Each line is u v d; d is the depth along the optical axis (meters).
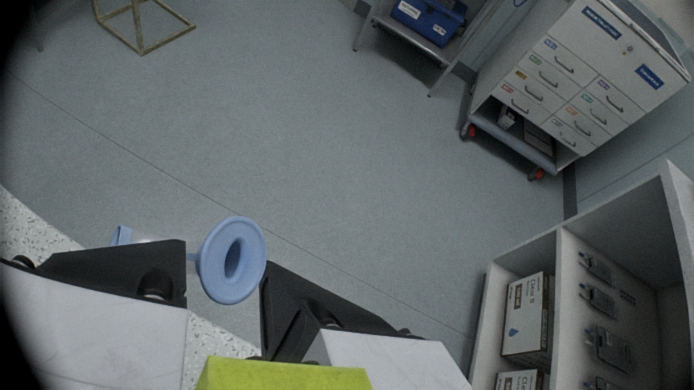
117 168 1.130
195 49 1.526
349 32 2.049
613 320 1.007
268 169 1.368
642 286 1.158
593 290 1.020
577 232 1.120
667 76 1.277
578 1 1.221
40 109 1.102
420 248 1.465
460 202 1.697
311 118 1.590
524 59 1.478
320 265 1.254
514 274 1.428
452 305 1.386
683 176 0.818
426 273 1.415
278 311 0.106
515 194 1.897
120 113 1.231
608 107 1.486
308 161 1.463
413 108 1.921
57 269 0.061
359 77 1.872
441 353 0.095
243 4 1.812
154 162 1.196
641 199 0.923
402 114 1.858
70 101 1.168
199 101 1.398
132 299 0.060
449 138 1.913
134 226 1.065
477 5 1.893
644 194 0.907
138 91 1.306
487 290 1.334
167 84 1.376
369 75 1.915
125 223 1.057
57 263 0.063
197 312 1.020
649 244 1.036
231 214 1.218
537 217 1.876
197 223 1.155
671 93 1.318
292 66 1.713
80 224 0.996
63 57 1.236
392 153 1.682
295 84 1.659
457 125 2.002
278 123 1.502
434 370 0.087
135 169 1.155
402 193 1.579
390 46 2.143
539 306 1.152
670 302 1.104
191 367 0.238
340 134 1.611
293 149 1.464
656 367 0.985
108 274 0.069
